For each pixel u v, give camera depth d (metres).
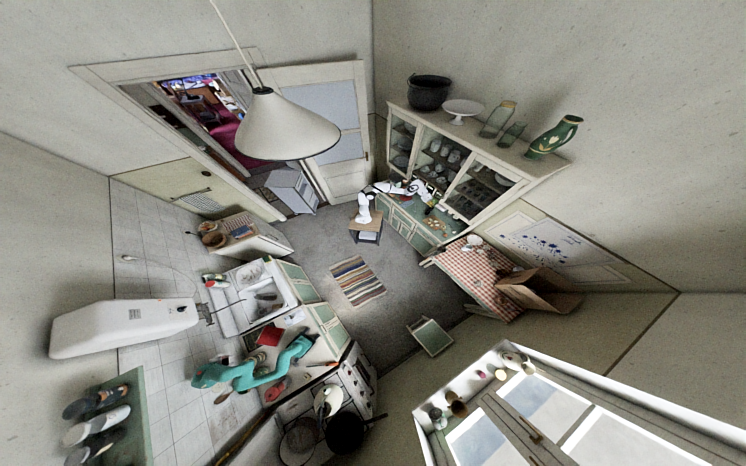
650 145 0.717
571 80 0.767
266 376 0.949
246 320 1.395
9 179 0.870
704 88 0.570
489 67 0.952
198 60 1.080
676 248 0.845
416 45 1.169
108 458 0.573
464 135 1.057
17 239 0.756
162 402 0.778
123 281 0.970
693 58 0.554
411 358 1.824
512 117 1.015
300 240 2.718
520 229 1.451
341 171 2.383
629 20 0.592
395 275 2.438
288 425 1.097
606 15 0.617
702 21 0.514
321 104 1.546
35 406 0.550
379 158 2.560
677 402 0.562
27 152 1.017
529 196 1.230
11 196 0.833
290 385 1.188
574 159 0.924
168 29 0.949
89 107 1.048
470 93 1.103
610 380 0.719
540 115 0.917
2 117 0.945
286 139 0.433
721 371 0.577
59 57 0.878
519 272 1.550
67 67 0.905
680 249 0.837
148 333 0.783
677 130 0.652
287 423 1.087
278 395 1.047
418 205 2.042
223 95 3.793
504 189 1.130
